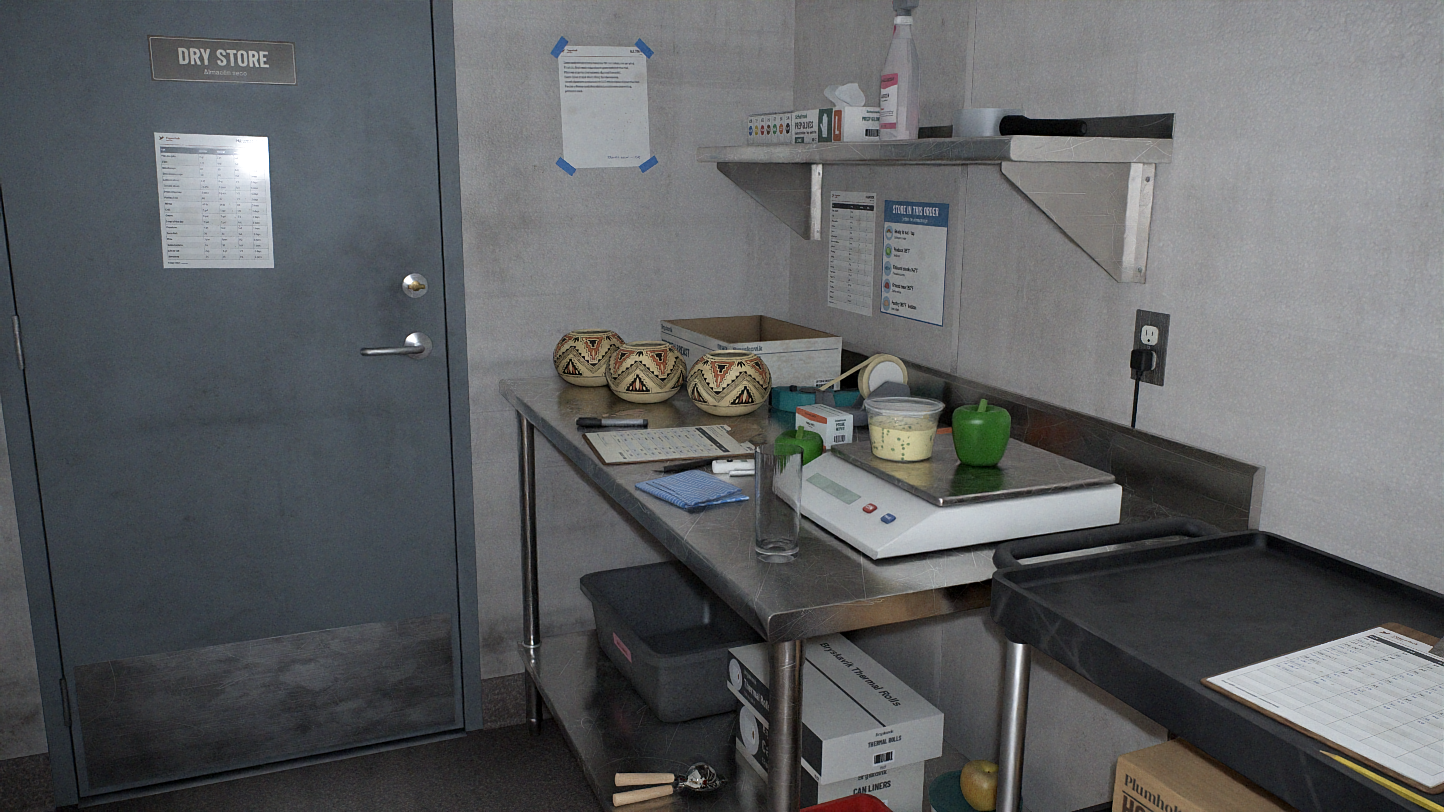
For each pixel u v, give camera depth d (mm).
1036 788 2092
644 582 2763
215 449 2436
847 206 2588
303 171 2392
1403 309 1347
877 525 1466
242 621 2532
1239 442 1591
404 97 2442
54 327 2268
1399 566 1377
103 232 2268
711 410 2223
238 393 2431
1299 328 1484
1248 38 1525
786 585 1339
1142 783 1243
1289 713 1011
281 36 2323
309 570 2568
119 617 2428
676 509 1633
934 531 1443
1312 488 1484
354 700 2671
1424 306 1322
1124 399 1799
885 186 2430
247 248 2379
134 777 2507
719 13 2690
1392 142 1344
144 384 2354
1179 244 1666
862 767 1906
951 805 1820
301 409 2489
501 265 2606
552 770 2625
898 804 1984
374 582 2634
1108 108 1782
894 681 2077
